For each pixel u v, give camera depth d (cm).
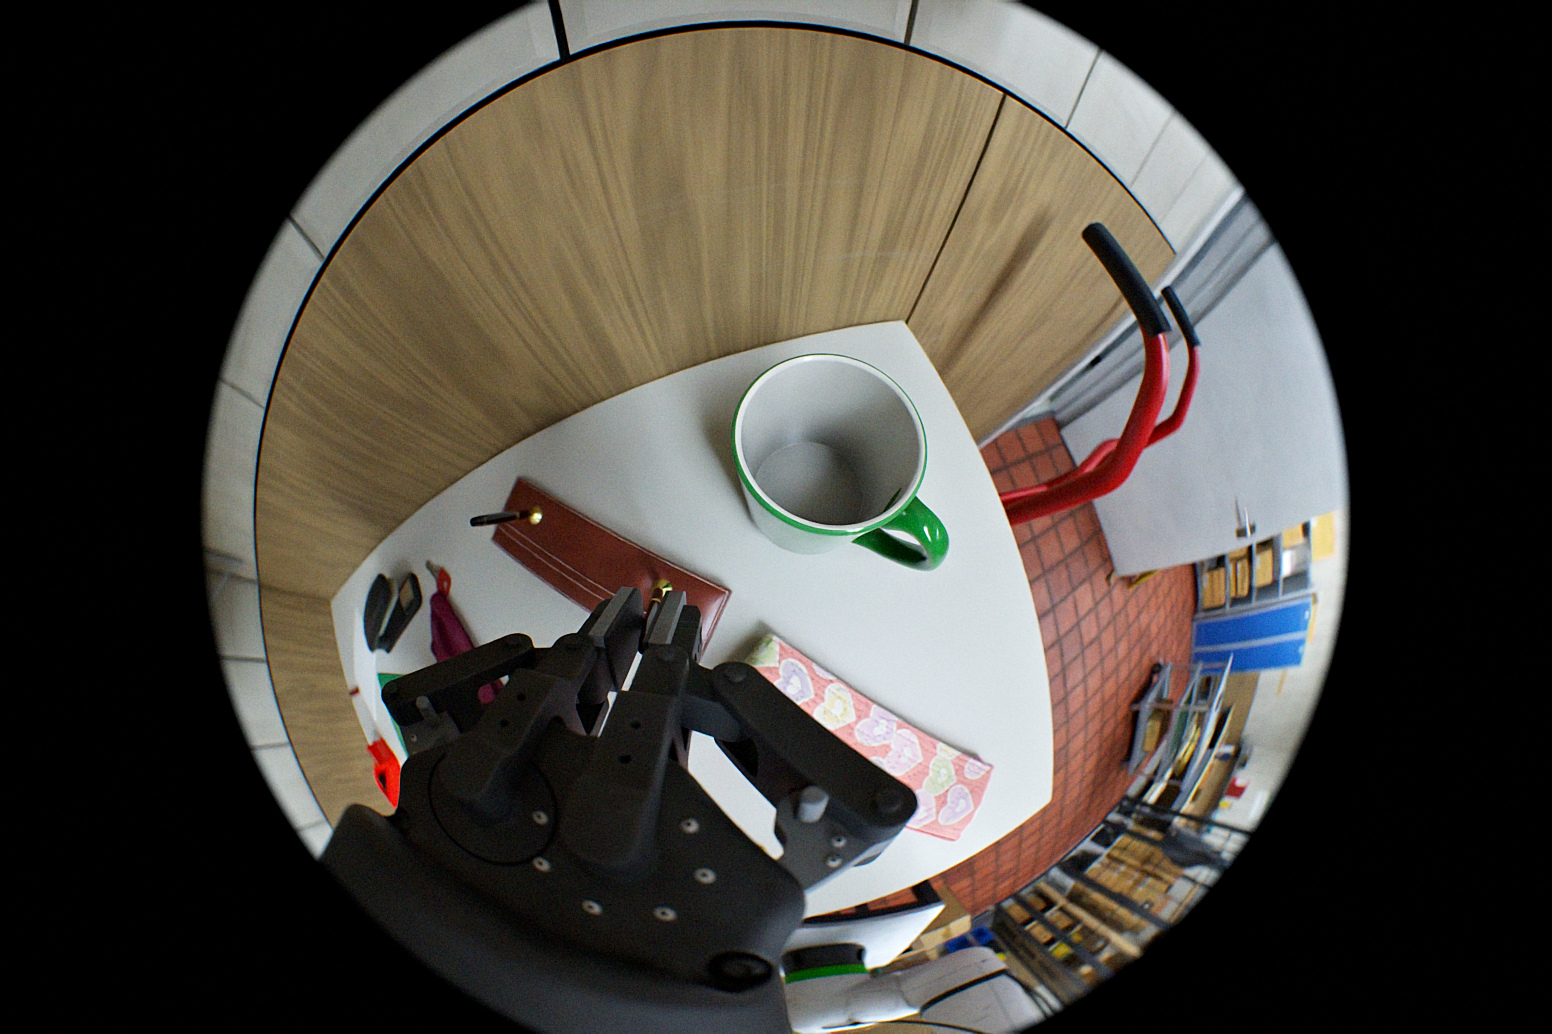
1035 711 20.1
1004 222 14.8
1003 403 62.3
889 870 16.9
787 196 12.7
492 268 9.4
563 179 7.0
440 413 15.6
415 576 20.5
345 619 17.9
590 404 24.5
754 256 16.7
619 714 5.7
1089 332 35.0
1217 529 42.2
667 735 5.6
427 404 14.0
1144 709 84.4
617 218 10.9
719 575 22.1
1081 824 81.9
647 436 23.8
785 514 13.1
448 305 9.3
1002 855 85.6
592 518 22.6
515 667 7.1
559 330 16.2
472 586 21.2
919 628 21.6
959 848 17.2
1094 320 30.9
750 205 12.8
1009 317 29.4
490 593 21.2
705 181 10.5
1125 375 79.6
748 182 11.2
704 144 8.1
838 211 14.3
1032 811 17.5
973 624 21.7
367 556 21.0
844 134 8.5
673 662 8.4
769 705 7.2
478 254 8.0
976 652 21.3
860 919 22.2
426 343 10.1
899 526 14.6
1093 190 6.6
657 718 5.8
